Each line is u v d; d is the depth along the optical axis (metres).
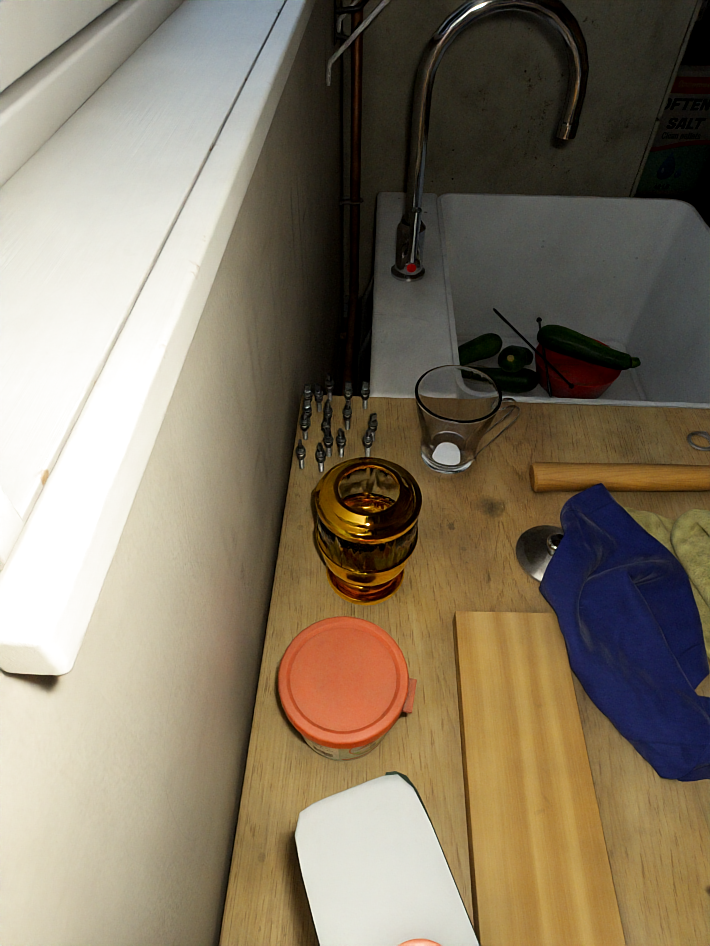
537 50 1.210
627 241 1.186
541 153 1.353
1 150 0.276
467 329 1.340
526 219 1.165
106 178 0.282
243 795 0.440
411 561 0.574
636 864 0.413
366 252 1.548
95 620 0.197
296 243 0.661
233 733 0.425
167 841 0.283
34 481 0.159
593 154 1.350
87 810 0.196
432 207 1.101
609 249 1.199
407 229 0.883
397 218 1.072
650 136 1.320
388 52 1.224
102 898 0.211
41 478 0.161
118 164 0.293
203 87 0.368
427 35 1.200
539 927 0.375
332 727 0.404
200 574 0.322
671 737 0.450
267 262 0.487
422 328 0.855
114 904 0.222
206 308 0.314
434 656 0.511
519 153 1.355
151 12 0.448
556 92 1.263
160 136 0.317
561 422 0.701
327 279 1.120
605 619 0.517
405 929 0.251
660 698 0.472
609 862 0.398
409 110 1.301
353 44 1.171
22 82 0.308
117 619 0.215
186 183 0.279
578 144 1.336
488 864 0.396
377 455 0.664
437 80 1.257
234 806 0.439
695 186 3.113
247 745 0.482
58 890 0.179
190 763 0.317
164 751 0.273
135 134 0.318
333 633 0.449
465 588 0.555
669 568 0.535
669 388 1.134
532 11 0.693
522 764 0.437
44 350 0.196
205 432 0.321
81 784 0.191
